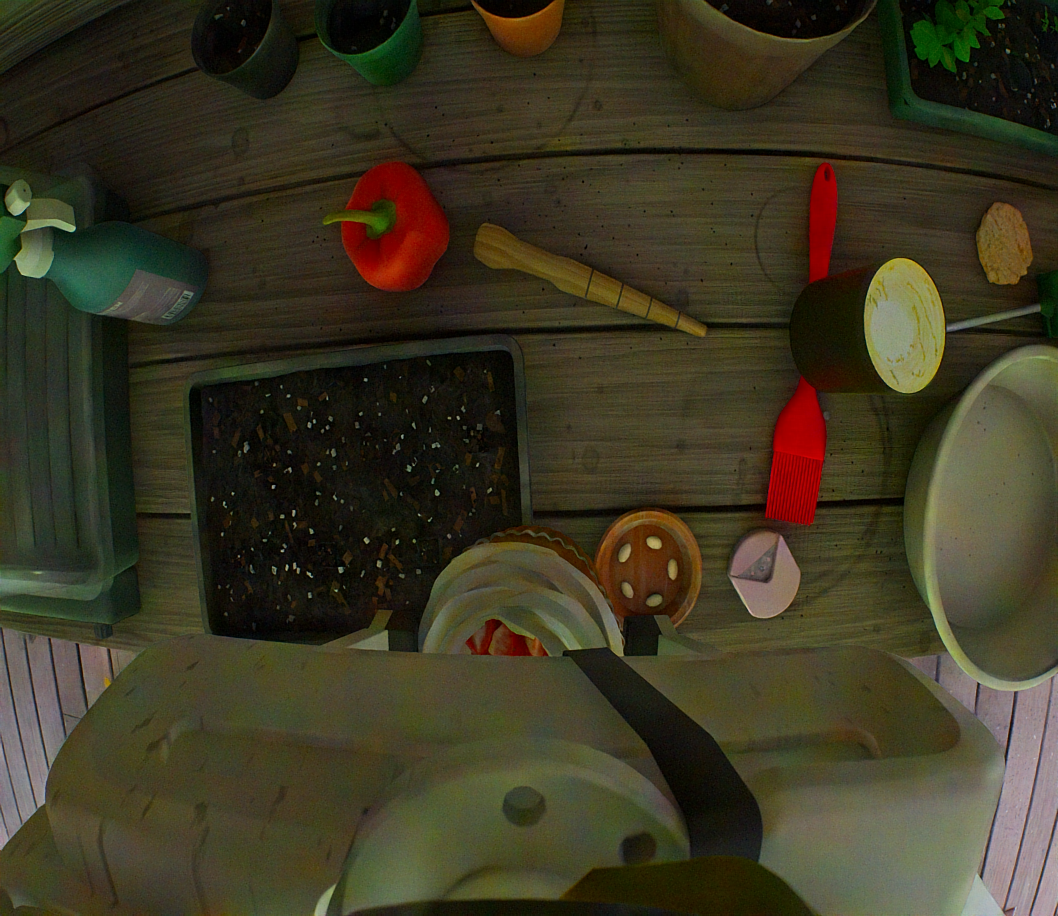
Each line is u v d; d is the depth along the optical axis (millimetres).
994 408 462
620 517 483
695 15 349
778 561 473
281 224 512
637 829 85
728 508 509
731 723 117
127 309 444
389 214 440
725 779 82
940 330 374
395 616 188
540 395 501
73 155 529
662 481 497
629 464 498
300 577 477
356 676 132
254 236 515
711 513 495
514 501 464
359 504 474
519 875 83
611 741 113
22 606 505
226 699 117
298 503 478
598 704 125
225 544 484
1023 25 401
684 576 492
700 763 85
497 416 459
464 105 493
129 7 515
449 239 501
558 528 505
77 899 74
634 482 499
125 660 1498
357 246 448
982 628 470
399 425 469
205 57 447
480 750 86
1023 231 446
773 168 475
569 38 483
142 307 456
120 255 398
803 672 135
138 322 530
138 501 539
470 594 175
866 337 366
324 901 77
